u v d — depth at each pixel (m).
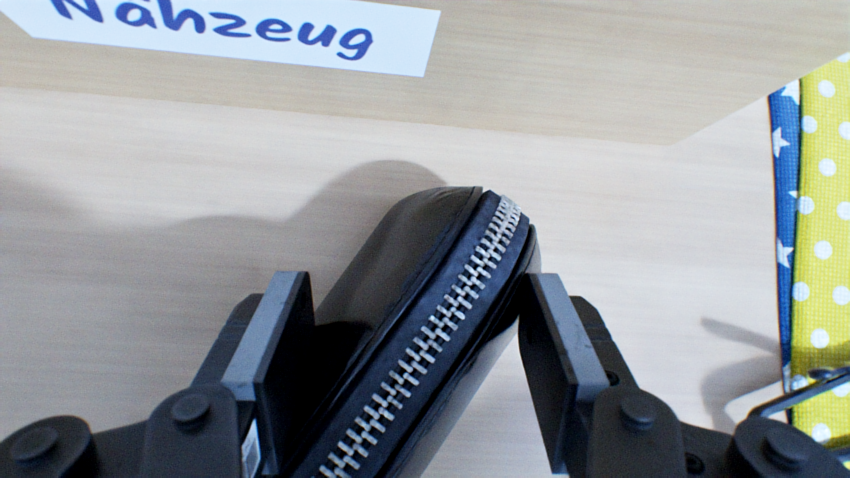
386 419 0.096
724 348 0.159
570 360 0.085
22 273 0.136
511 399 0.148
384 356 0.098
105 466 0.070
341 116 0.155
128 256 0.141
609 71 0.119
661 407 0.075
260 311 0.097
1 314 0.134
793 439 0.068
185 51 0.117
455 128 0.159
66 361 0.134
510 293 0.108
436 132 0.158
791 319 0.162
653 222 0.163
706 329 0.159
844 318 0.164
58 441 0.068
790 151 0.173
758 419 0.073
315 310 0.136
